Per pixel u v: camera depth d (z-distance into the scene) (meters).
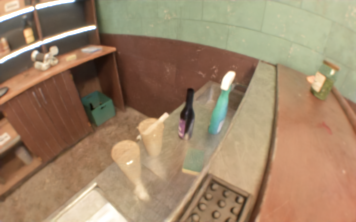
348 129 0.256
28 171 1.032
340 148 0.209
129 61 1.591
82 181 1.165
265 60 0.759
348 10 0.277
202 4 0.811
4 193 0.798
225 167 0.241
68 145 1.379
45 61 1.000
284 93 0.411
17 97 0.793
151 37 1.224
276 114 0.338
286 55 0.657
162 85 1.459
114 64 1.558
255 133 0.304
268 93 0.453
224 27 0.816
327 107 0.352
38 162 1.141
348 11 0.280
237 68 0.909
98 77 2.004
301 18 0.494
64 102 1.195
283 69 0.616
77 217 0.381
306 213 0.129
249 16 0.682
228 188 0.199
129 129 1.746
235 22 0.755
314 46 0.517
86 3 1.294
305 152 0.220
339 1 0.292
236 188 0.194
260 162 0.243
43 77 0.924
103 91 2.125
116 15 1.331
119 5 1.231
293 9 0.498
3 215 0.651
